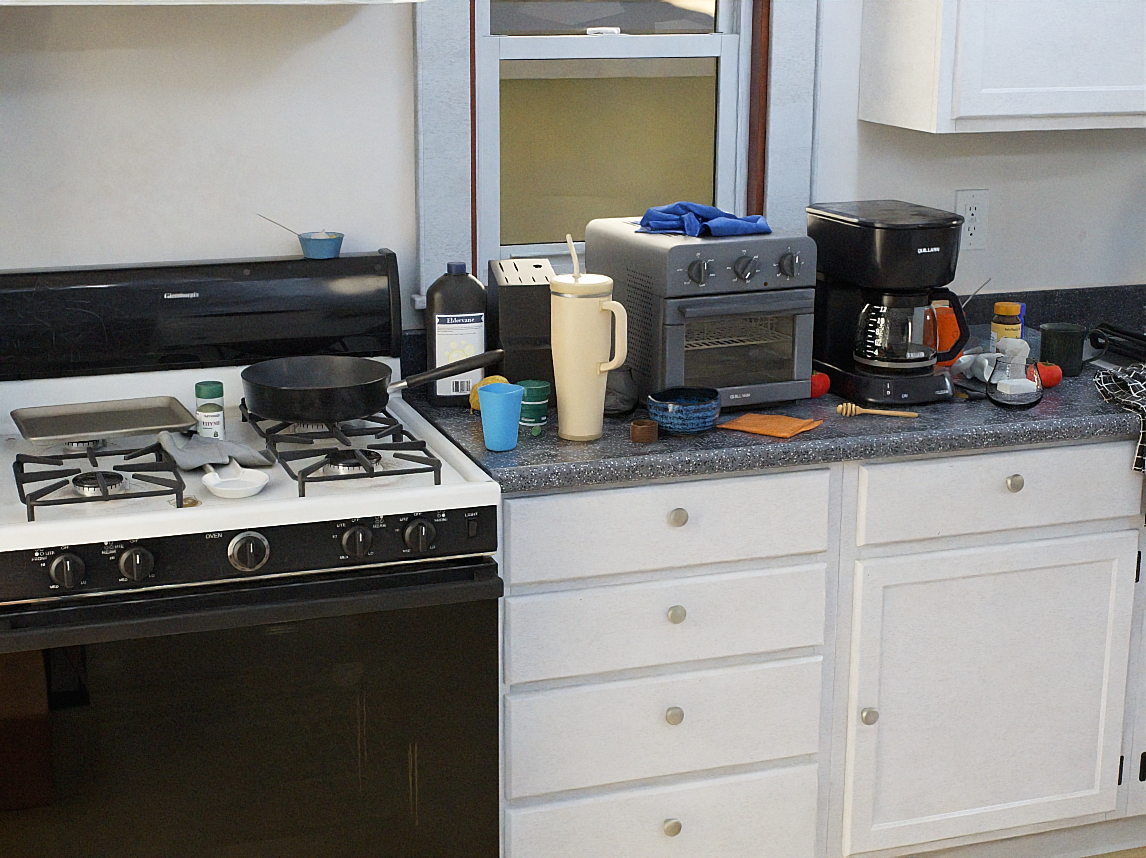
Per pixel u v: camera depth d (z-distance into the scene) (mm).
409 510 2771
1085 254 3899
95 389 3176
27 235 3178
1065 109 3430
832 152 3647
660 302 3145
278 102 3266
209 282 3205
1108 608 3378
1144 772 3514
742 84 3593
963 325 3342
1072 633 3364
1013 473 3232
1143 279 3962
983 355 3549
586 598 3013
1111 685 3415
